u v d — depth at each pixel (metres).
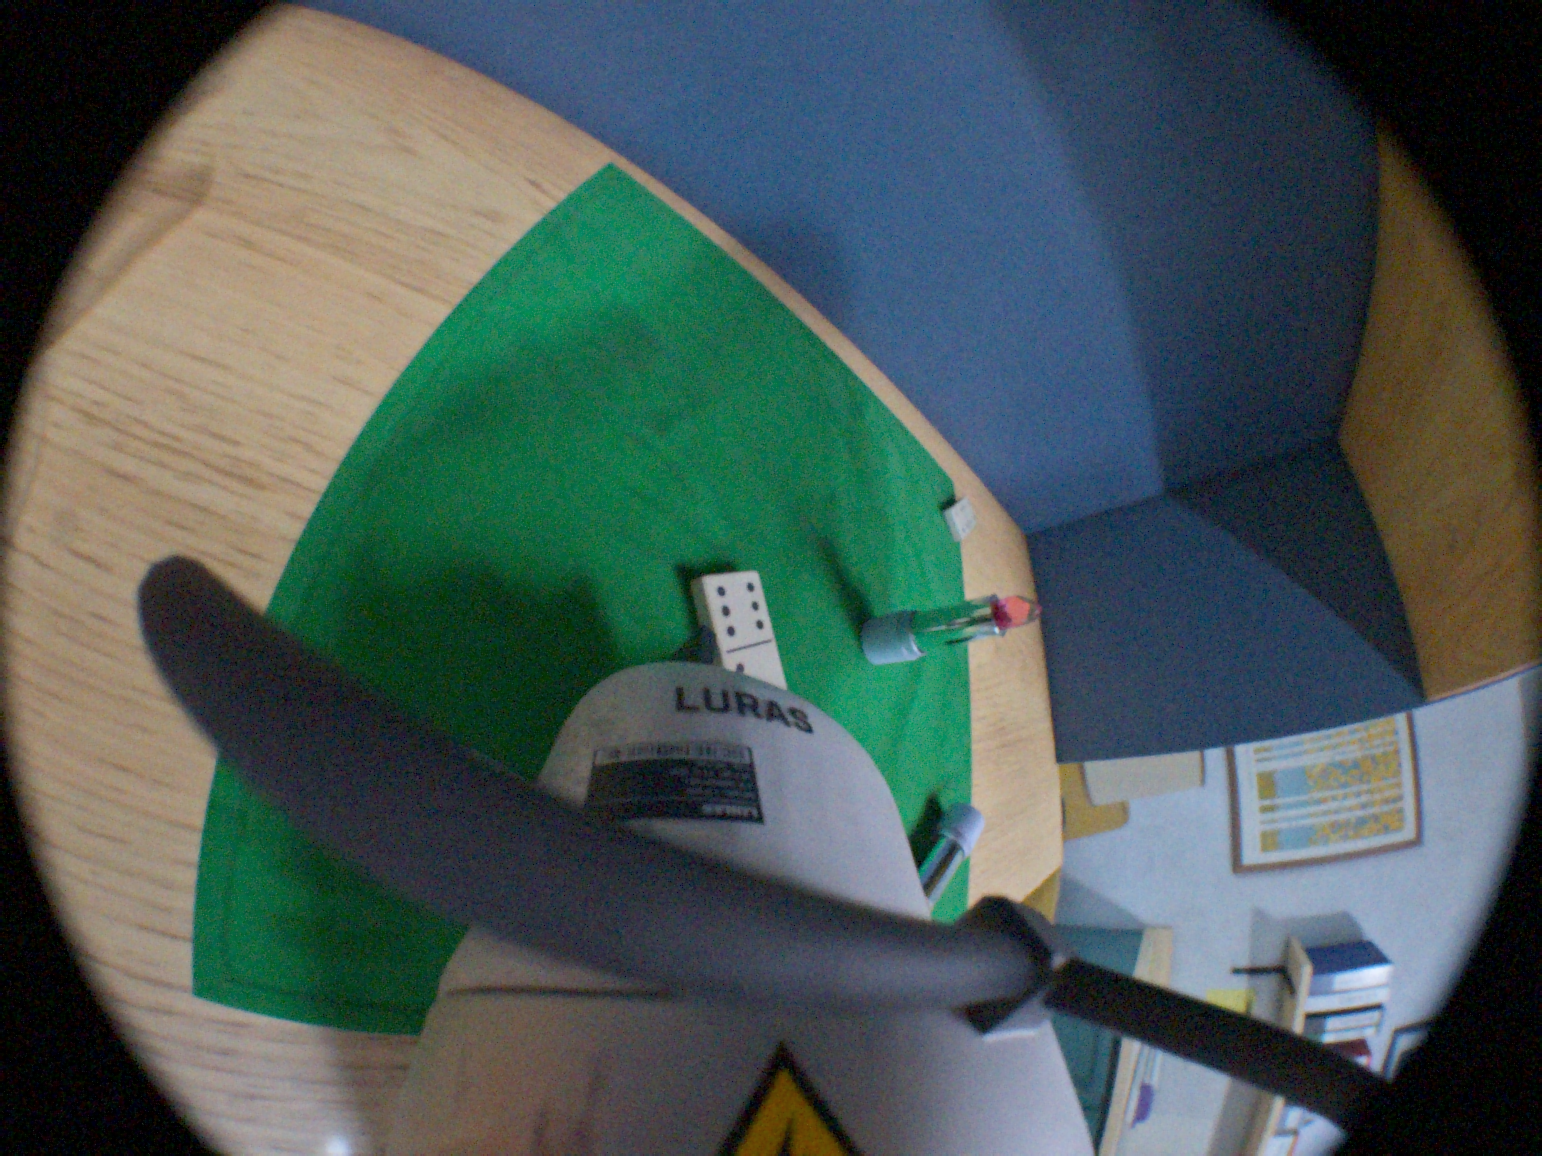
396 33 0.074
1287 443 0.269
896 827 0.069
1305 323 0.165
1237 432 0.277
